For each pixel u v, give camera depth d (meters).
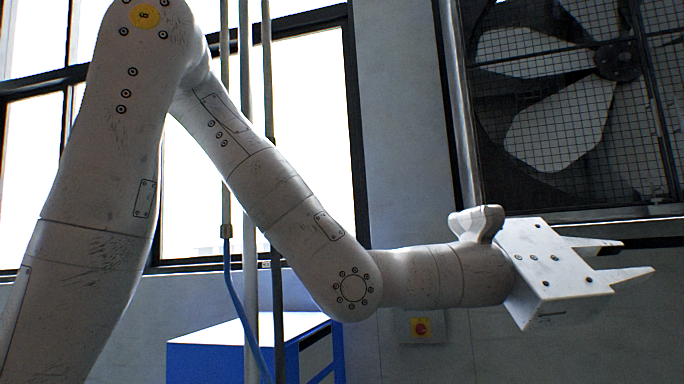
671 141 1.386
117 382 2.036
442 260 0.363
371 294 0.323
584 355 1.500
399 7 1.939
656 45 1.481
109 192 0.297
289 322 1.480
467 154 1.486
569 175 1.807
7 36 2.880
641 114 1.440
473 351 1.606
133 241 0.311
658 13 1.466
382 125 1.866
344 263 0.327
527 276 0.364
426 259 0.361
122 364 2.045
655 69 1.453
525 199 1.466
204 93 0.398
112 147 0.302
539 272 0.370
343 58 2.072
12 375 0.262
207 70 0.390
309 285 0.327
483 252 0.372
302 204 0.345
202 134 0.385
